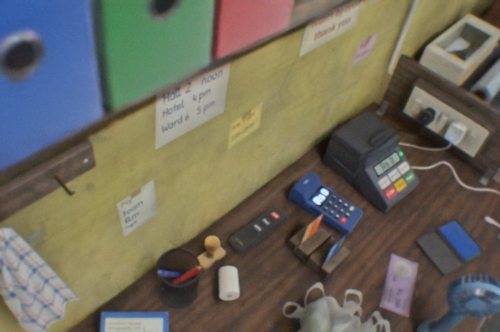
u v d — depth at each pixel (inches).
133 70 9.31
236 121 33.66
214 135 32.61
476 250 41.59
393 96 53.06
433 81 48.35
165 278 36.74
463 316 31.39
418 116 50.06
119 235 30.88
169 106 26.63
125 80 9.31
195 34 10.09
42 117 8.20
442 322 33.11
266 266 38.76
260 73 32.26
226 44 11.17
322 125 48.07
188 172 32.94
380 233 42.50
